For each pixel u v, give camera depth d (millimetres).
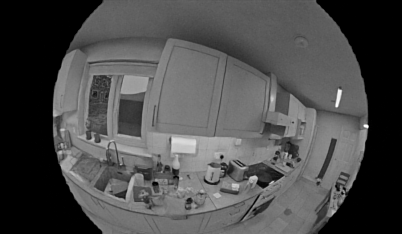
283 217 798
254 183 876
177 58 627
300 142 1745
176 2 321
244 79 871
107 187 453
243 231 734
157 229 448
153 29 609
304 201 959
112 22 258
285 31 404
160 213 423
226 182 920
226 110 840
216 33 707
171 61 616
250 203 860
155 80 592
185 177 981
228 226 877
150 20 466
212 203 656
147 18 428
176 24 587
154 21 494
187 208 548
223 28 620
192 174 1067
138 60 778
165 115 659
